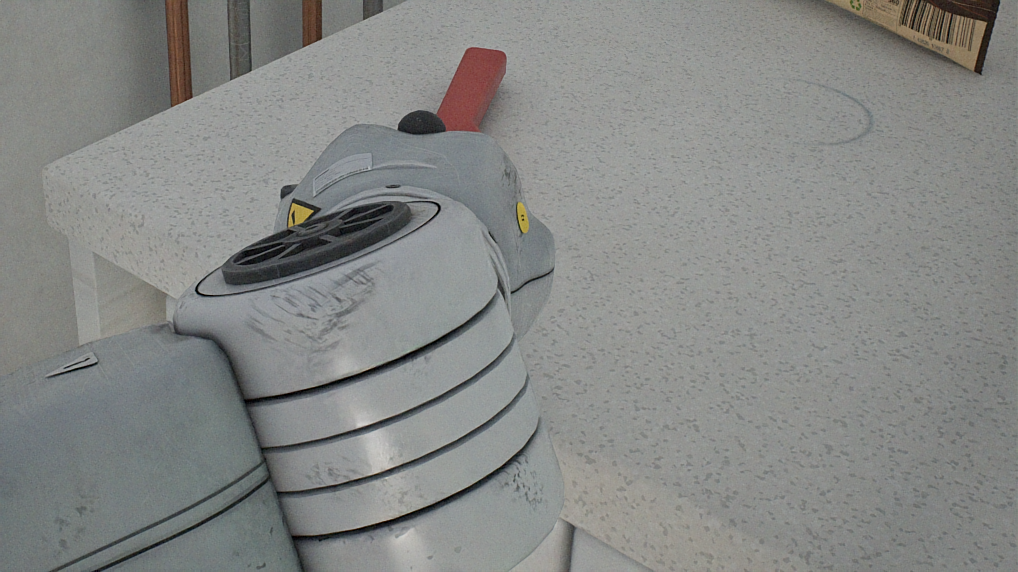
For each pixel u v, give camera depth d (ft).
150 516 0.757
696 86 2.178
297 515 0.809
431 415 0.795
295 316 0.783
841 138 2.015
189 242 1.744
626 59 2.273
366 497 0.791
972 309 1.614
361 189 1.187
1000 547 1.262
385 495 0.790
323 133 2.019
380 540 0.793
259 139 2.000
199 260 1.729
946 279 1.672
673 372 1.500
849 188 1.878
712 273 1.681
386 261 0.795
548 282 1.269
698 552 1.315
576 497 1.405
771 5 2.500
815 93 2.157
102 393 0.767
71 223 1.915
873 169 1.929
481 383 0.816
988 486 1.337
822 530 1.281
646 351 1.534
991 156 1.967
